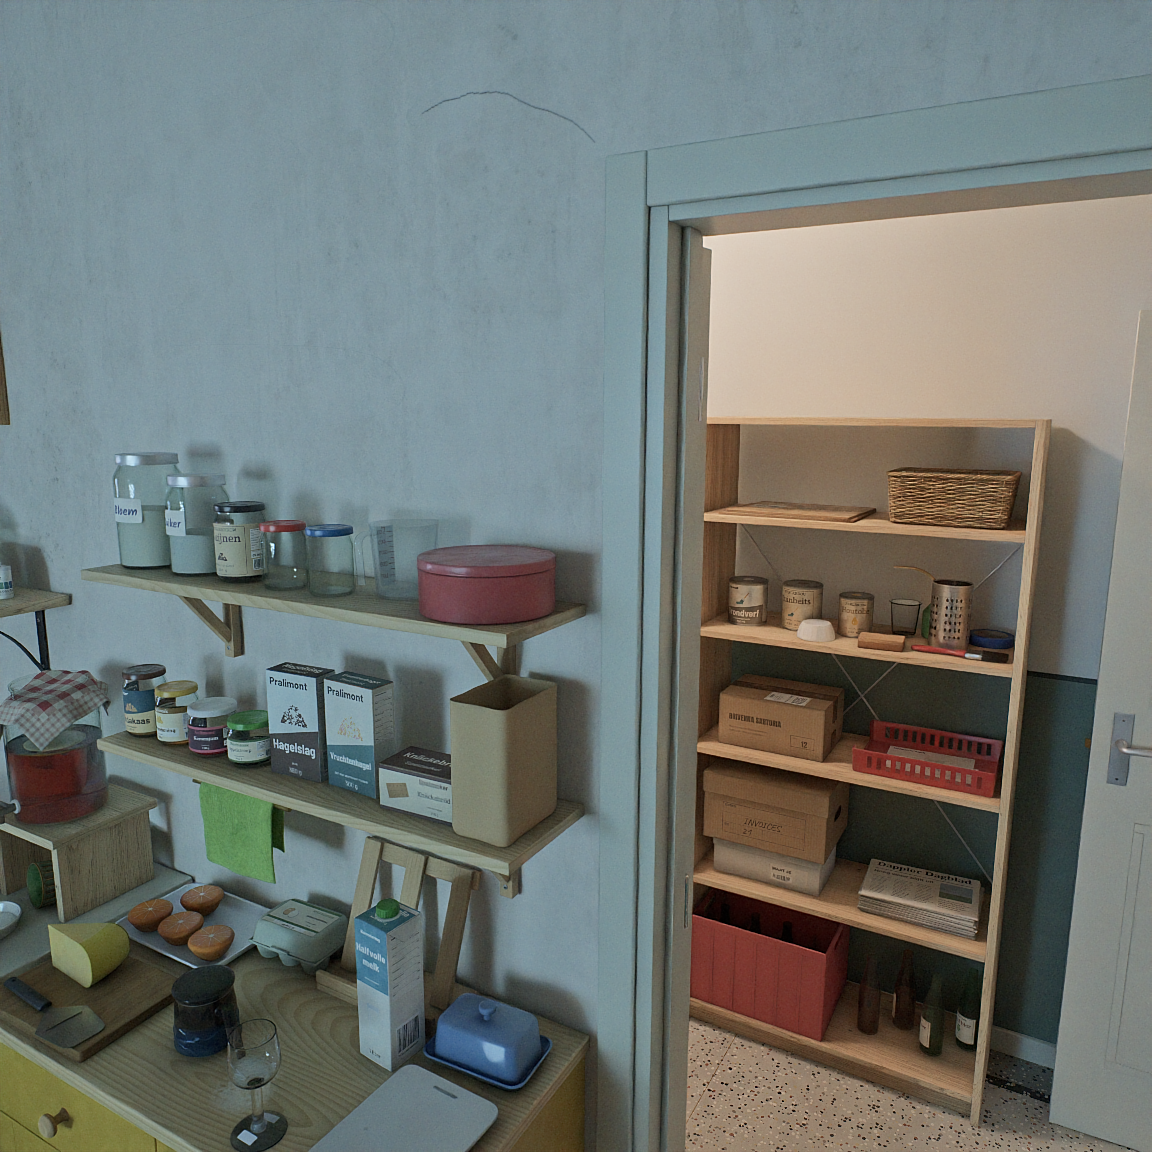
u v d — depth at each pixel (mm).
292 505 1511
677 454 1199
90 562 1822
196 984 1310
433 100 1251
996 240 2266
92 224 1655
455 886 1419
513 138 1198
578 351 1199
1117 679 2077
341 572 1479
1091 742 2129
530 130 1184
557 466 1243
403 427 1367
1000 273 2273
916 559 2481
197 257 1531
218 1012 1287
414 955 1287
